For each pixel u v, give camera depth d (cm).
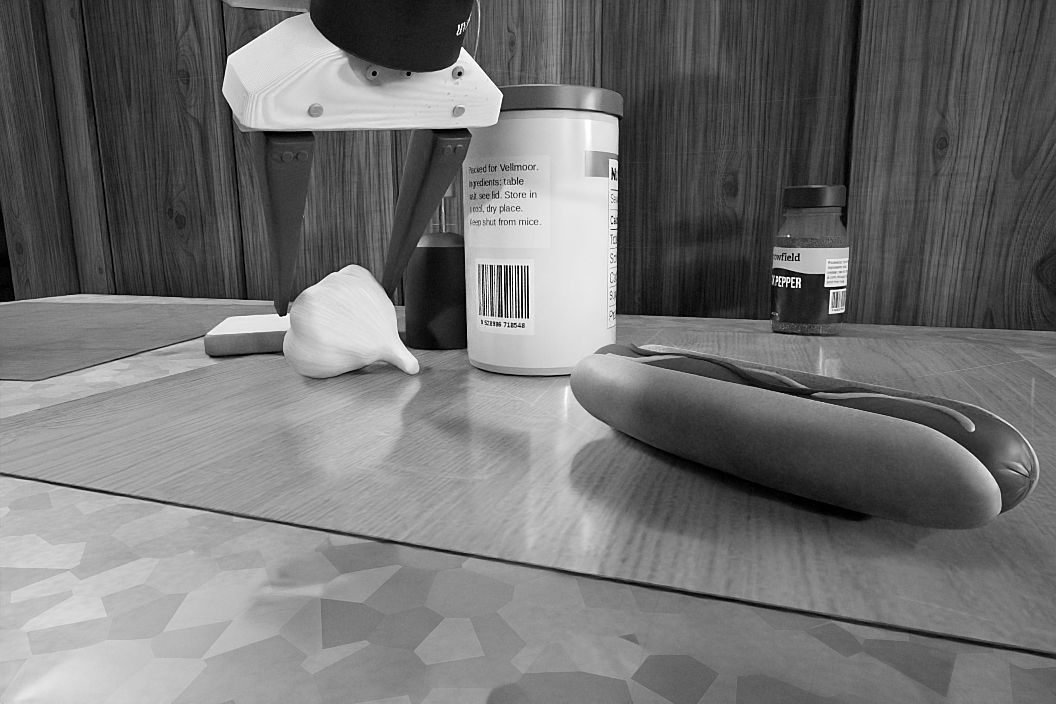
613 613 14.4
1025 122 47.5
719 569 15.9
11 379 36.2
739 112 53.7
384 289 38.3
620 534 17.7
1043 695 11.8
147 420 28.3
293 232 30.8
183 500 20.1
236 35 68.1
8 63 76.9
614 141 35.4
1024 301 49.4
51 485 21.7
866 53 50.1
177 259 76.2
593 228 34.7
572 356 35.3
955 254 50.4
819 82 51.5
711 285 56.8
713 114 54.4
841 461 17.2
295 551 17.2
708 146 55.0
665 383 21.9
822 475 17.7
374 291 34.7
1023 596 14.7
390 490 20.7
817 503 19.5
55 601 15.0
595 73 57.6
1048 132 47.2
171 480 21.7
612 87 56.7
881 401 18.2
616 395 23.4
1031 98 47.2
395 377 35.7
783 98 52.5
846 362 38.3
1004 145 48.2
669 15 54.2
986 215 49.3
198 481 21.6
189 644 13.5
